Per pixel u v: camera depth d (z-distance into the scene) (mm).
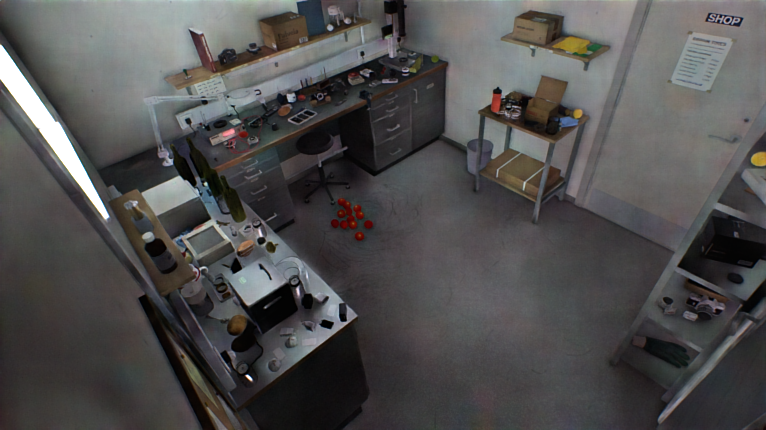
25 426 203
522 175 3292
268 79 3304
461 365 2444
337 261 3149
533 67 3105
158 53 2704
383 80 3511
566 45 2636
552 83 2910
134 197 1825
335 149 4144
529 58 3094
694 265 1766
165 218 2105
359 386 2099
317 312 1778
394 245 3231
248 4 2933
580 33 2720
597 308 2666
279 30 2941
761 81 2144
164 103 2872
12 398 208
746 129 2292
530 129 2876
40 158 773
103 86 2589
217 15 2832
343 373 1918
